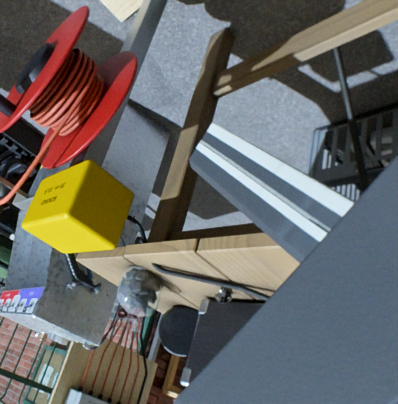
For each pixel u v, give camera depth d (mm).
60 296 1068
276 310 61
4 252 1693
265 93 1060
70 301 1077
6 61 1365
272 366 59
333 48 656
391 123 969
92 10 1040
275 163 83
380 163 1098
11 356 4653
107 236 517
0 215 1646
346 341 51
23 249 1524
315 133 1080
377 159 891
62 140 647
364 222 52
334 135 1026
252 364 63
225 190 96
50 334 1269
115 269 668
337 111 1017
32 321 1161
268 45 930
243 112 1154
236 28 924
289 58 700
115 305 3590
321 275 56
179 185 757
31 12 1125
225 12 899
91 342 1079
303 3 811
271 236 80
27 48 1267
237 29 926
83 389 2314
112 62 650
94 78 592
